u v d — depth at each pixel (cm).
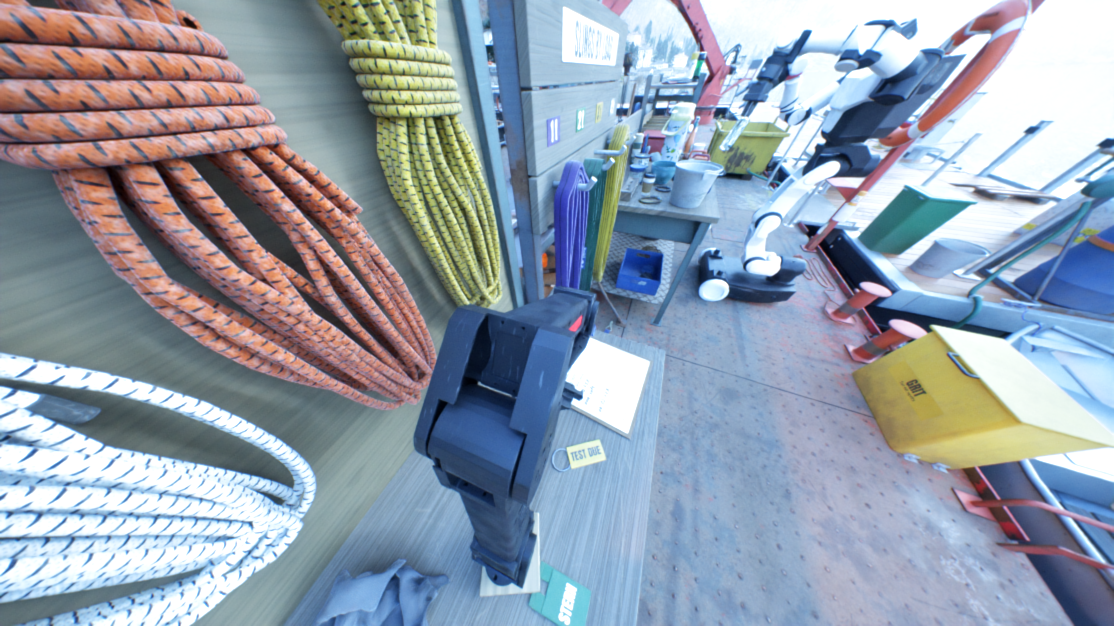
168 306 14.8
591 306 34.5
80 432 16.1
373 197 28.7
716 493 105.9
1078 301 174.5
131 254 12.9
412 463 47.3
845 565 89.7
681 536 96.3
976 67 135.4
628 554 37.7
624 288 176.1
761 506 102.4
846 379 143.3
